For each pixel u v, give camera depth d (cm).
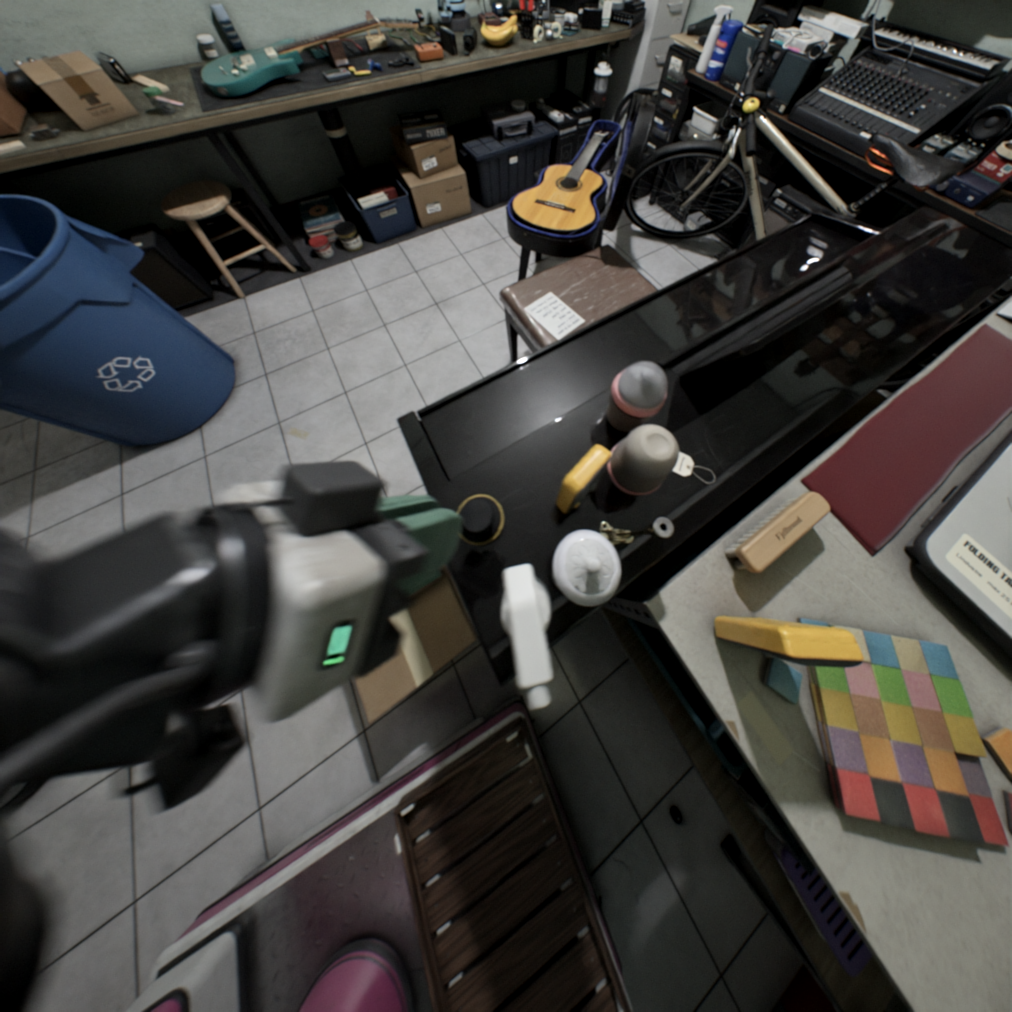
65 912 87.4
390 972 66.1
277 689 11.7
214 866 91.6
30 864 91.1
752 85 132.8
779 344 66.3
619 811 98.1
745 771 65.8
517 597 24.4
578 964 69.5
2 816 10.5
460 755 85.3
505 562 46.5
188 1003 59.0
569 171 156.7
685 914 89.3
